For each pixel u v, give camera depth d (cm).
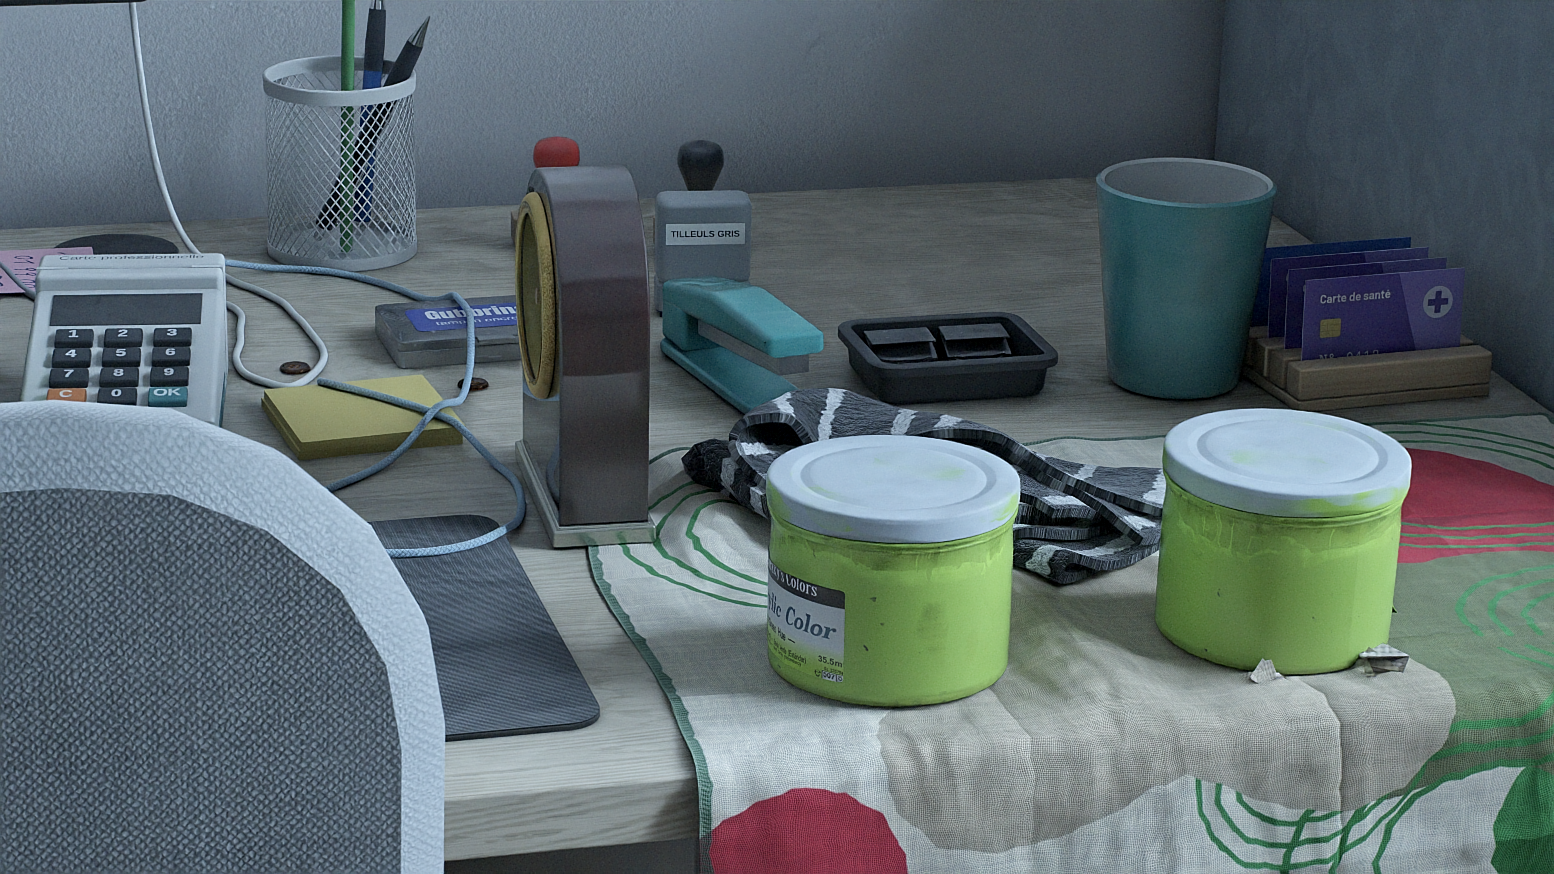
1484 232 170.4
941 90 200.7
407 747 83.1
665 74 196.1
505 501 148.8
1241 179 165.5
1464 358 164.3
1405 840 131.1
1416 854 131.5
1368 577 132.1
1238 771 128.1
